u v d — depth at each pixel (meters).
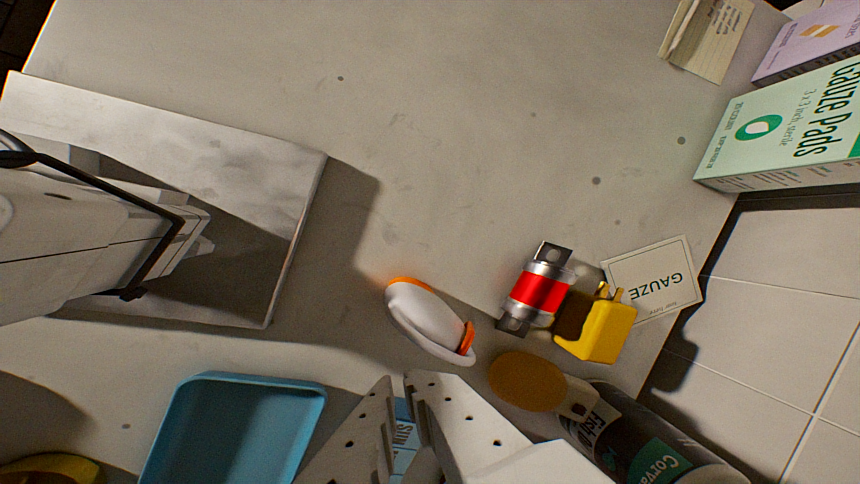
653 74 0.226
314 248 0.188
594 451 0.196
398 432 0.187
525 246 0.220
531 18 0.201
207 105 0.167
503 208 0.213
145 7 0.156
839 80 0.183
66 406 0.170
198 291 0.167
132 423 0.178
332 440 0.062
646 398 0.271
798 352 0.199
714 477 0.151
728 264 0.259
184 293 0.165
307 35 0.174
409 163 0.195
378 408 0.073
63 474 0.162
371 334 0.203
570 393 0.202
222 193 0.164
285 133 0.177
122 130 0.151
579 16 0.208
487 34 0.196
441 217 0.204
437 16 0.188
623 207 0.234
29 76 0.141
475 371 0.223
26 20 0.694
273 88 0.173
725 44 0.237
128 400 0.176
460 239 0.209
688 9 0.226
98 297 0.157
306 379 0.197
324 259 0.191
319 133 0.181
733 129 0.231
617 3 0.213
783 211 0.241
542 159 0.215
